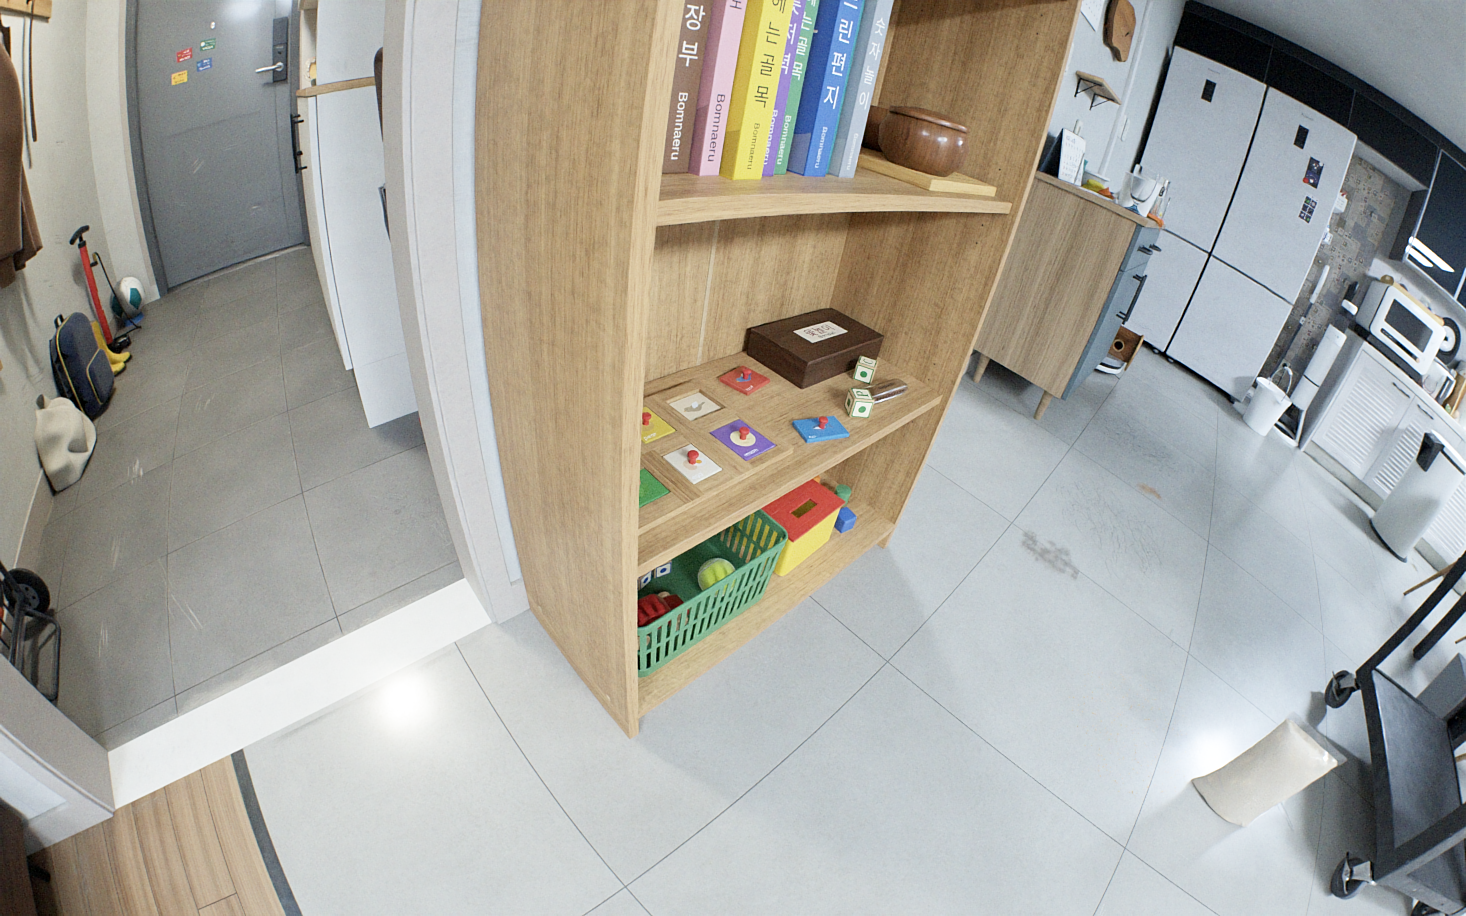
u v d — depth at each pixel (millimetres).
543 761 711
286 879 430
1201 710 909
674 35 248
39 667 389
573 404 456
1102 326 1525
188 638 639
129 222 1270
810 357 860
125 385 1090
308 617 776
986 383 1951
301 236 2143
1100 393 2134
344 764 605
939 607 1082
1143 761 813
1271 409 2205
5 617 346
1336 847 563
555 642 868
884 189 526
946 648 1001
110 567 648
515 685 799
